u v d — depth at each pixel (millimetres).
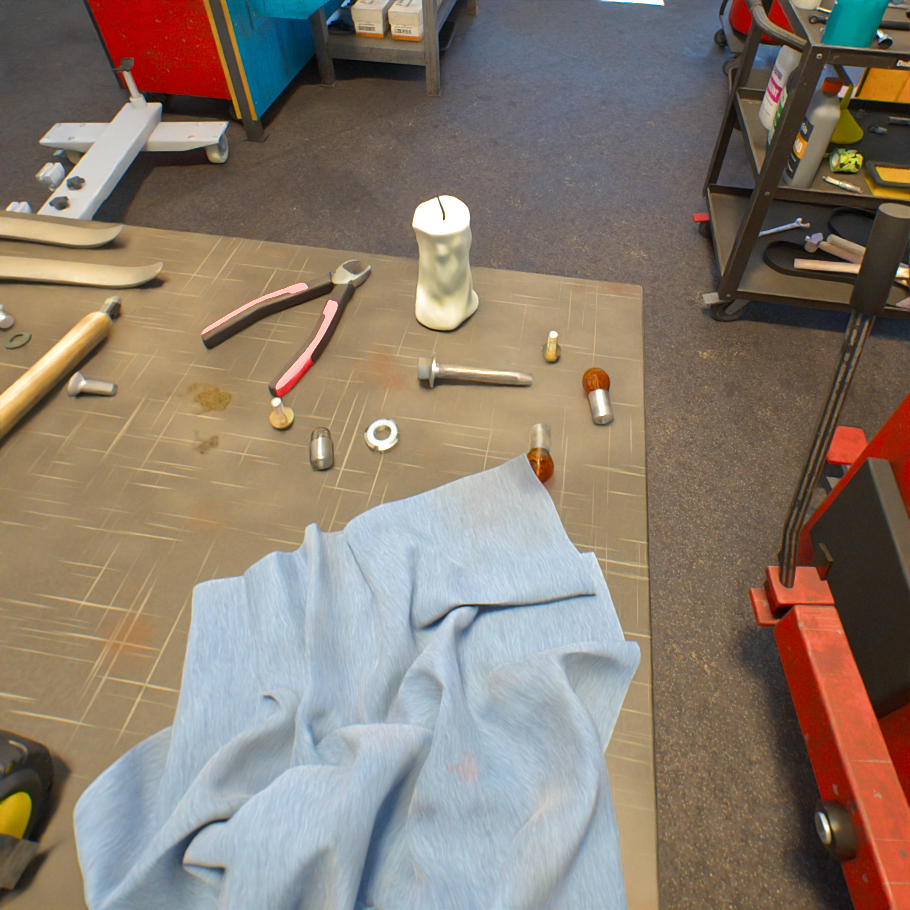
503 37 3186
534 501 438
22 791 294
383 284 598
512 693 338
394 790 306
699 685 1120
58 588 393
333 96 2697
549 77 2866
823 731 784
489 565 399
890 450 957
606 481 453
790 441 1491
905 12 1415
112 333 547
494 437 478
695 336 1730
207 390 505
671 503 1371
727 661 1149
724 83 2860
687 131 2538
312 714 330
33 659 365
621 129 2538
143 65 2309
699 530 1328
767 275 1723
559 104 2680
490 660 364
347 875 259
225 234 2011
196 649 356
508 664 351
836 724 765
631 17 3420
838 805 742
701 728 1074
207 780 290
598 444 476
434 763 306
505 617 382
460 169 2305
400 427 483
